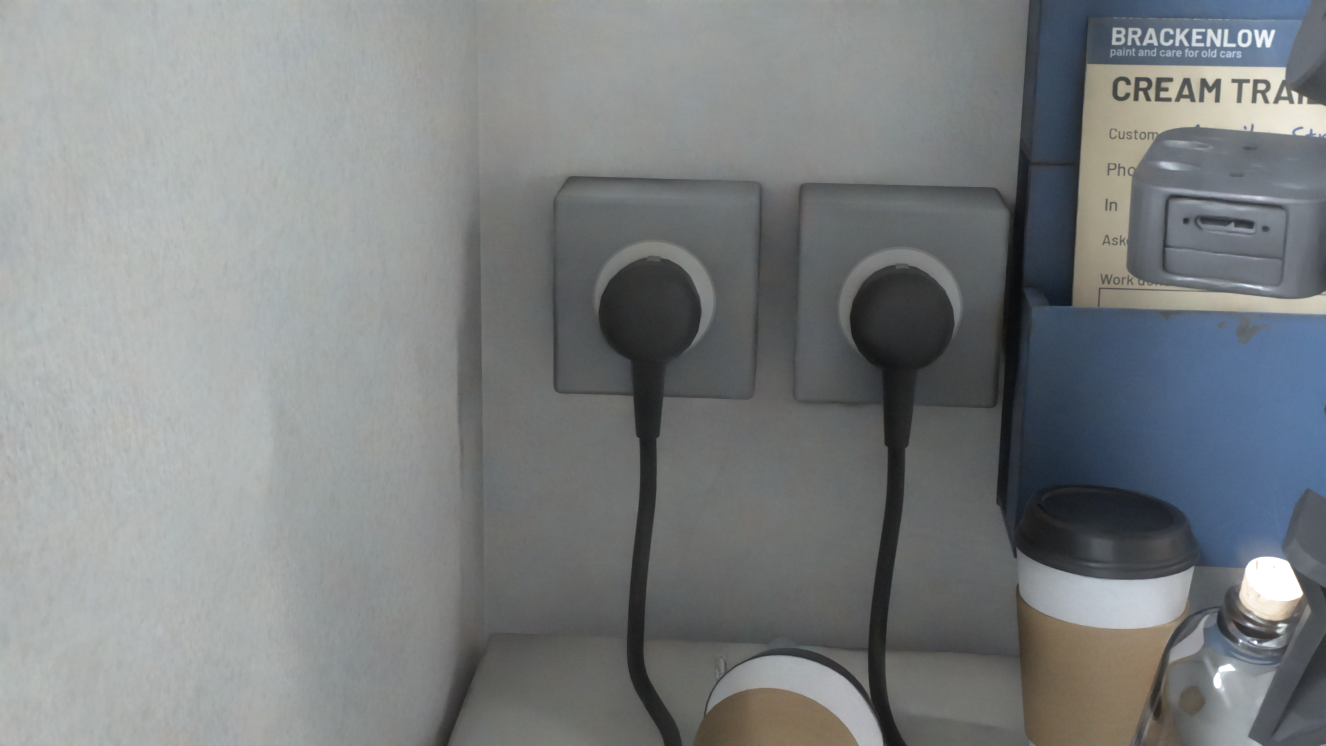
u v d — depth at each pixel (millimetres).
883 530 774
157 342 414
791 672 669
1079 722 703
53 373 357
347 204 584
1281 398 750
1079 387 754
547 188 825
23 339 342
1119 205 757
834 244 773
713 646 842
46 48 349
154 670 420
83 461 373
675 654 834
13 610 342
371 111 613
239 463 478
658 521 863
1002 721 778
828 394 790
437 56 722
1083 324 747
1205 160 468
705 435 851
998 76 800
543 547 870
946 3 793
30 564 349
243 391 480
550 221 829
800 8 798
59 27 355
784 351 838
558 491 862
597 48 808
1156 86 749
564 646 840
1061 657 697
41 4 346
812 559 863
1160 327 745
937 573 861
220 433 462
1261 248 452
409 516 697
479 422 847
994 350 780
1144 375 751
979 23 795
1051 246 774
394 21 644
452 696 802
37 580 353
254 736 501
